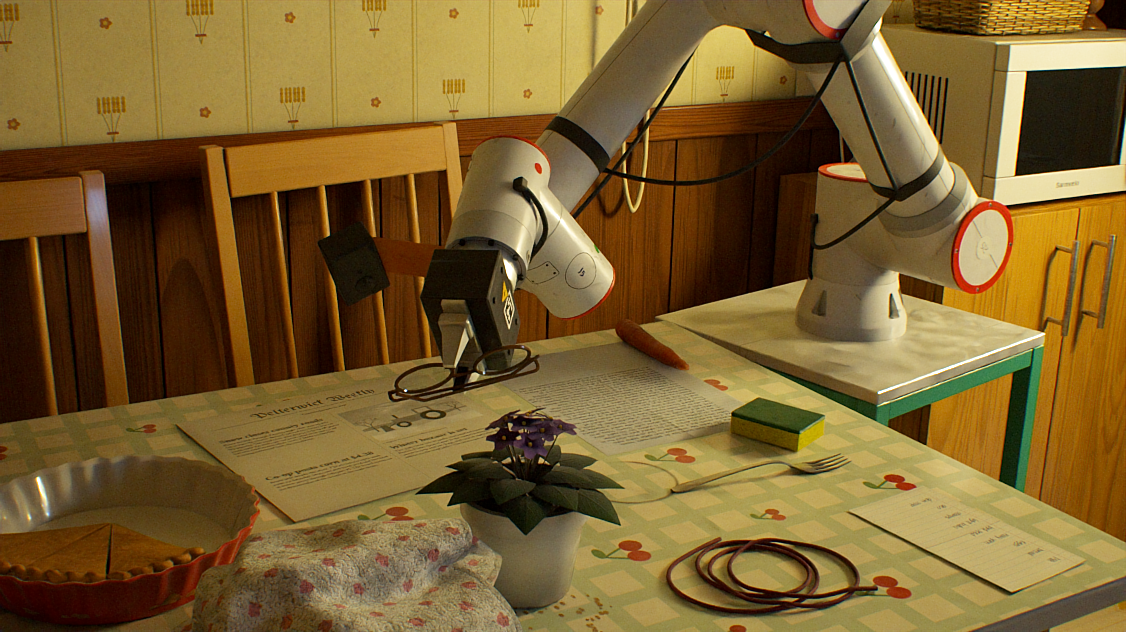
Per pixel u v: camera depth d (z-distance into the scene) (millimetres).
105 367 1595
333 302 1882
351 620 805
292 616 812
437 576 884
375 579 848
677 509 1174
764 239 2469
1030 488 2350
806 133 2451
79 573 946
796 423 1314
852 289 1698
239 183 1774
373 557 854
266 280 2007
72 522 1107
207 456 1266
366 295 1245
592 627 975
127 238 1885
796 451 1303
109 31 1798
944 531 1138
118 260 1887
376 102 2018
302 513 1146
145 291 1919
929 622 990
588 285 1302
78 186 1558
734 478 1241
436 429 1339
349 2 1955
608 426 1360
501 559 914
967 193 1537
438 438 1317
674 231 2361
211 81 1885
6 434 1305
